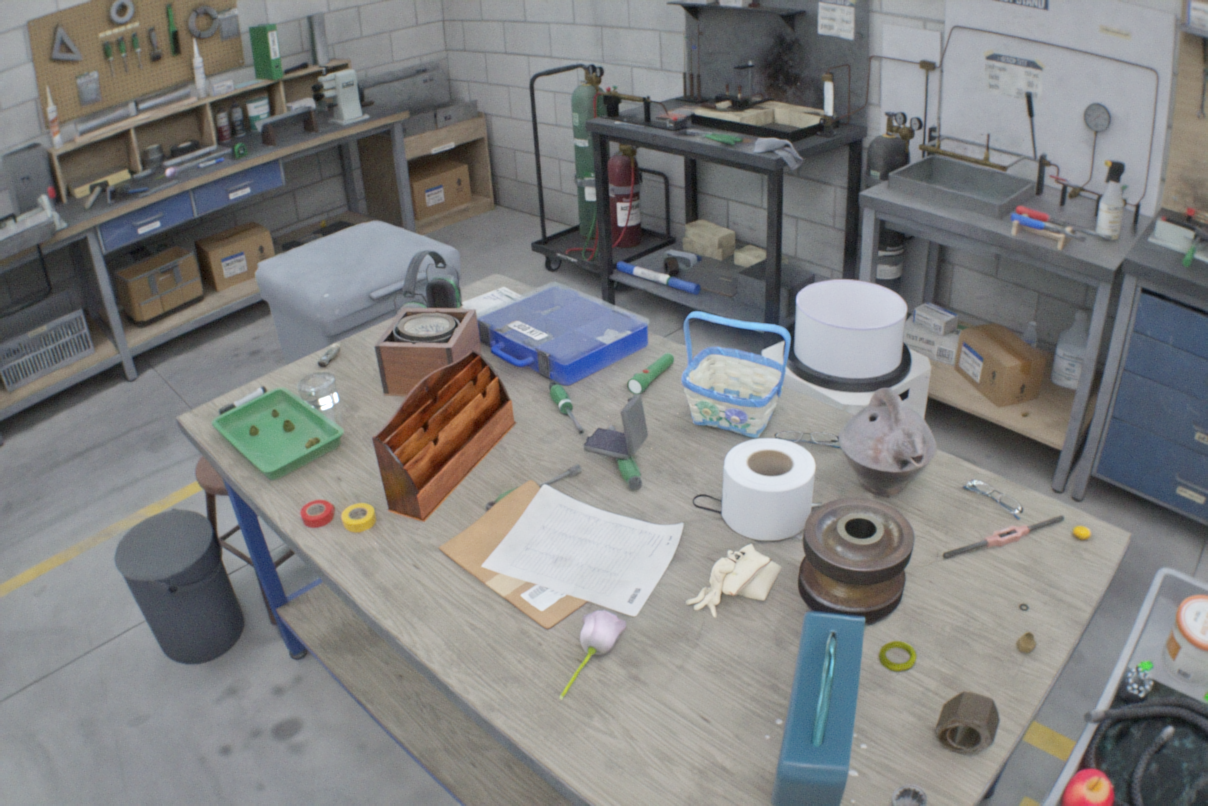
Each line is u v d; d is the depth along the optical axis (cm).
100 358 365.2
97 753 196.9
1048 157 286.5
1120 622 217.5
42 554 270.7
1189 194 249.2
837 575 123.1
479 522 152.7
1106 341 300.4
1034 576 131.7
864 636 125.4
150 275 377.5
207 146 422.0
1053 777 177.8
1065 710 194.8
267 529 282.2
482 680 123.2
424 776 196.9
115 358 369.8
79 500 299.2
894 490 152.3
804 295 277.3
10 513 292.3
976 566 135.6
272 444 179.3
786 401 183.3
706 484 160.7
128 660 228.4
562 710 117.8
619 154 402.8
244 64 430.6
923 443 140.0
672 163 431.9
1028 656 117.2
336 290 228.4
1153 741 100.1
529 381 196.4
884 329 252.5
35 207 349.9
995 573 133.6
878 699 114.6
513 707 118.6
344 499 162.4
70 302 383.8
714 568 135.3
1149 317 223.8
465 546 148.6
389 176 490.8
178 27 393.6
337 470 170.7
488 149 534.4
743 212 412.7
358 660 203.9
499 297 235.5
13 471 318.2
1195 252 209.2
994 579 132.4
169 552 219.9
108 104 382.0
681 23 388.6
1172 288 211.9
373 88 484.6
